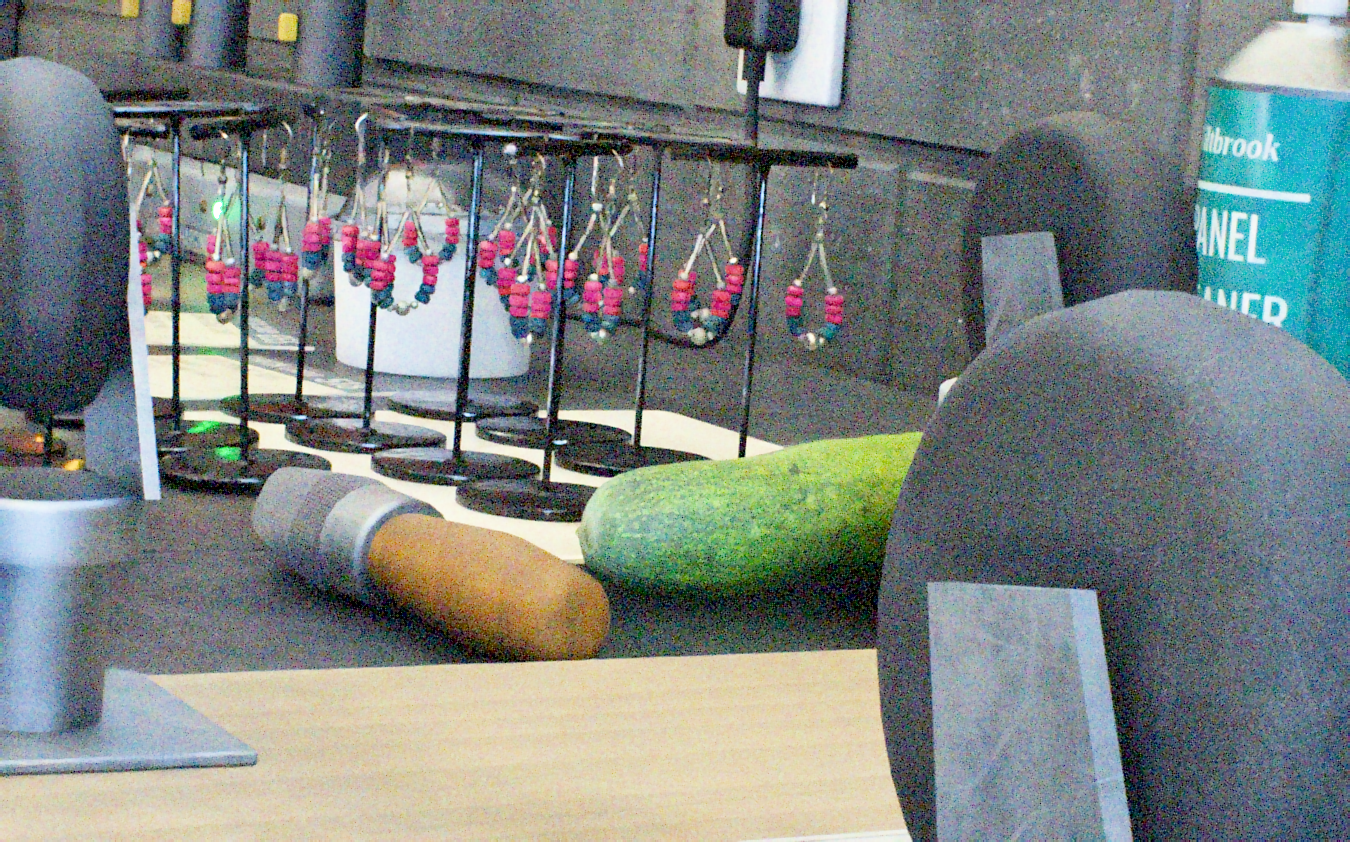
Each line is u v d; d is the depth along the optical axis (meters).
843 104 1.527
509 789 0.635
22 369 0.630
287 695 0.698
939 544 0.344
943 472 0.343
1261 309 1.026
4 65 0.644
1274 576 0.300
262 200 1.694
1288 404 0.309
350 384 1.349
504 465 1.141
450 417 1.260
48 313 0.624
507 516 1.062
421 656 0.861
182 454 1.119
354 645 0.868
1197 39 1.302
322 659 0.849
